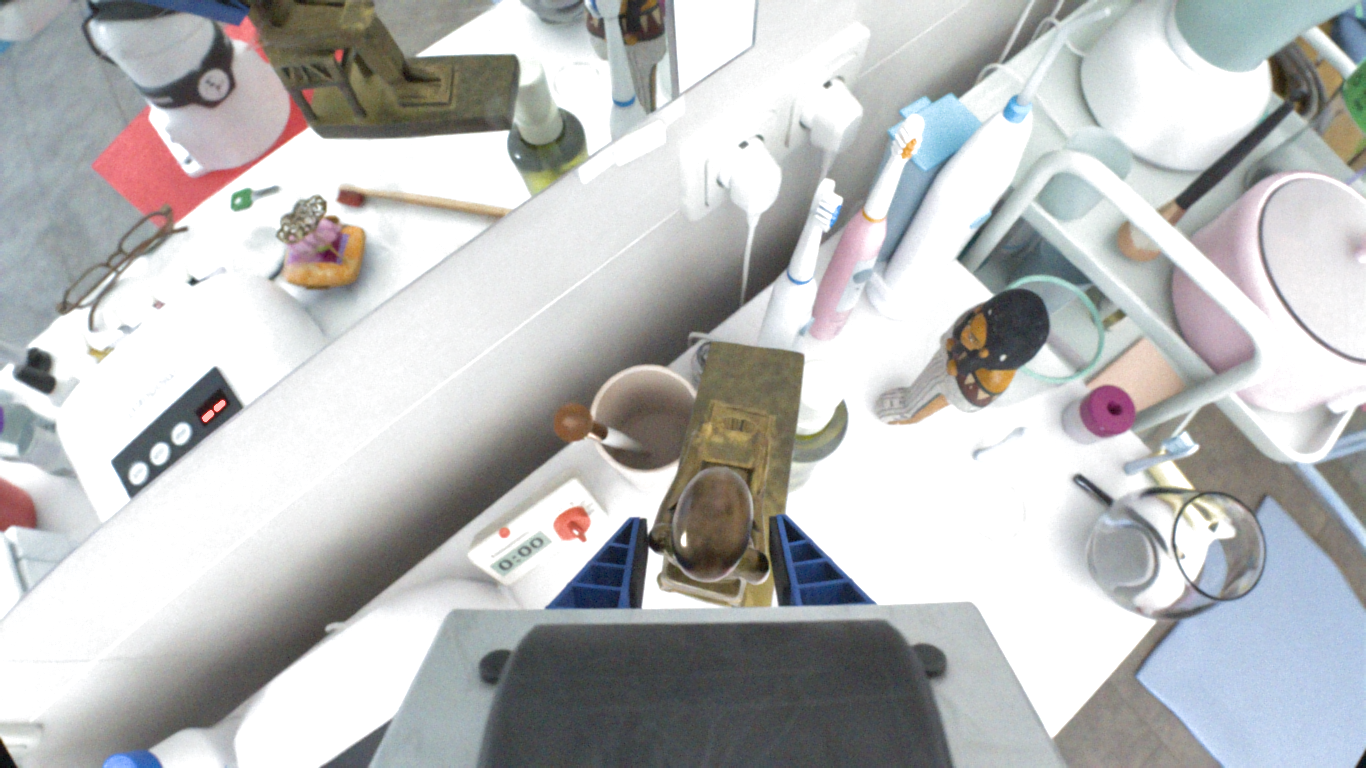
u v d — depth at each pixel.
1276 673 1.090
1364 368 0.373
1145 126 0.503
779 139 0.434
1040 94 0.558
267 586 0.443
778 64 0.379
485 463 0.550
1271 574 1.148
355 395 0.347
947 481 0.489
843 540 0.478
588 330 0.485
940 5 0.459
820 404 0.313
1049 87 0.561
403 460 0.443
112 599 0.322
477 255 0.328
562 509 0.438
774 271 0.685
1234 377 0.421
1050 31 0.553
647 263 0.466
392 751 0.085
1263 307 0.395
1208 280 0.394
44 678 0.322
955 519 0.480
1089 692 0.438
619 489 0.494
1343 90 0.403
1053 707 0.436
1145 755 1.068
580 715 0.065
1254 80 0.463
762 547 0.208
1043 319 0.319
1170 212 0.445
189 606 0.387
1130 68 0.492
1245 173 0.530
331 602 0.552
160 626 0.379
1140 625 0.450
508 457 0.576
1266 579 1.146
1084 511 0.478
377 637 0.383
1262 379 0.405
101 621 0.329
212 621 0.424
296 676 0.382
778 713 0.065
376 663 0.375
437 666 0.101
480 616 0.112
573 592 0.159
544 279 0.388
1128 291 0.473
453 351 0.381
